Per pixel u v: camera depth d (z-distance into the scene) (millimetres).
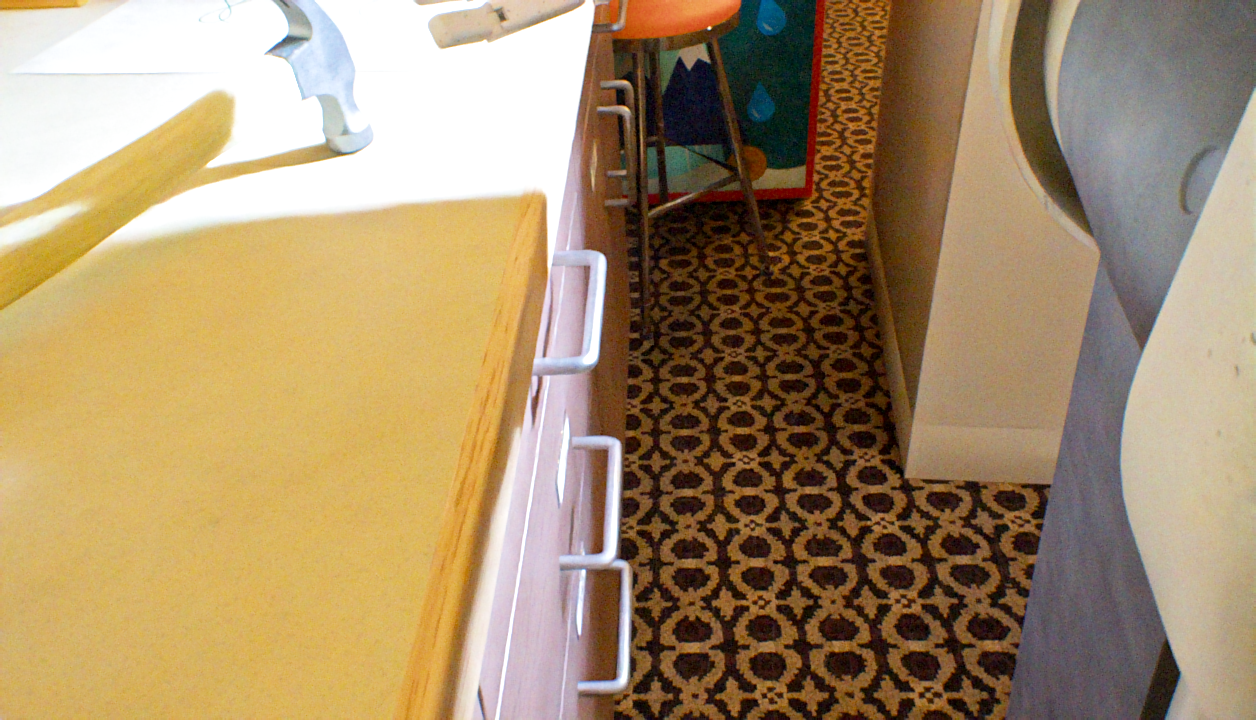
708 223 2257
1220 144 153
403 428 344
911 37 1584
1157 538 132
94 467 337
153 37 716
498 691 462
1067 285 1306
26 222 397
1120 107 193
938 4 1360
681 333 1907
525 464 557
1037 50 290
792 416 1687
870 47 3120
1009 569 1394
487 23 432
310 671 264
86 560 303
